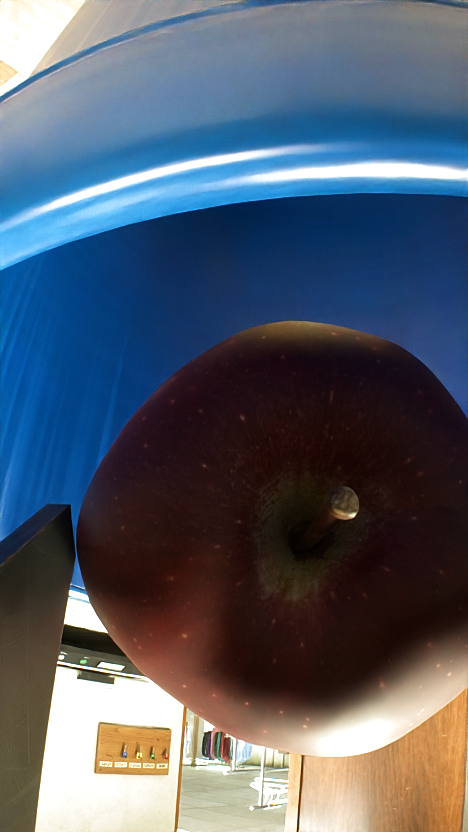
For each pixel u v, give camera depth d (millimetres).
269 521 89
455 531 79
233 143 52
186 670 82
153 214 59
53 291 270
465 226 352
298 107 51
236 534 84
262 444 86
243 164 52
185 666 82
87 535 91
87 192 56
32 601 85
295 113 51
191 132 53
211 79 55
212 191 55
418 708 77
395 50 53
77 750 1909
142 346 322
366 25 55
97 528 88
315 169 52
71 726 1931
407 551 79
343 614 78
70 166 57
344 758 2617
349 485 87
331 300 380
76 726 1945
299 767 2791
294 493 90
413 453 84
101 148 56
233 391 88
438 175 51
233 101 53
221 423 87
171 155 53
